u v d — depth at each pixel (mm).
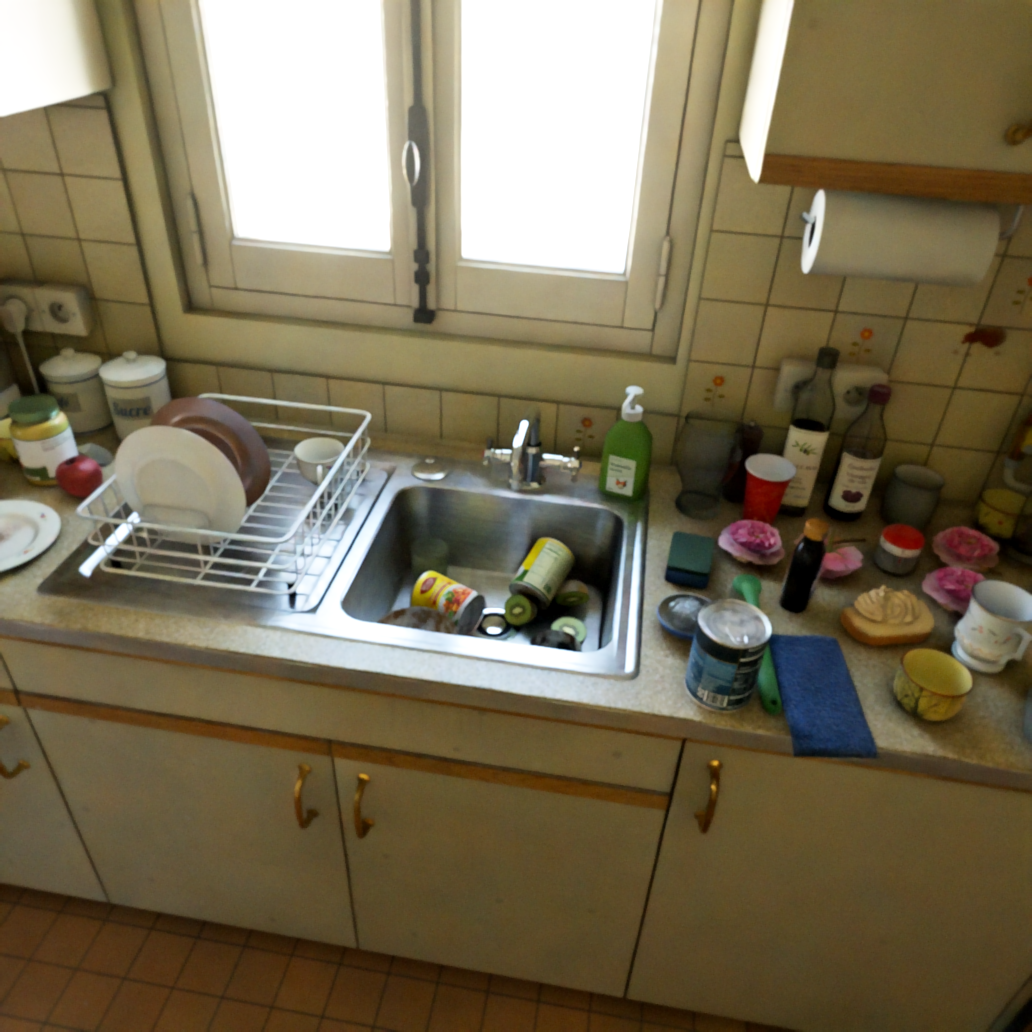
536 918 1394
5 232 1468
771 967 1366
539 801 1216
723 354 1383
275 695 1176
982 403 1360
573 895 1339
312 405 1417
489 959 1495
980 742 1017
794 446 1336
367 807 1292
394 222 1383
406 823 1300
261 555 1268
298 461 1350
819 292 1302
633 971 1440
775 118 901
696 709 1042
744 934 1325
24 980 1595
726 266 1302
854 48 854
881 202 1099
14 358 1614
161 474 1161
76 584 1184
